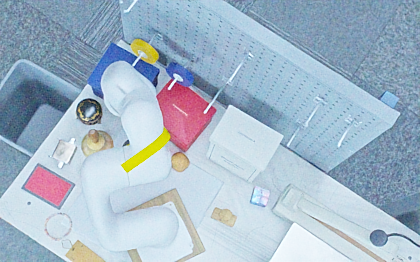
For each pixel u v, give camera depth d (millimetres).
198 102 1734
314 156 1781
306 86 1409
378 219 1824
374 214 1826
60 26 2819
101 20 2837
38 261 2618
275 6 2902
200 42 1549
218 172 1821
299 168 1838
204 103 1735
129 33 1804
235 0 2896
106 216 1415
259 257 1781
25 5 2828
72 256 1748
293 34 2881
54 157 1771
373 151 2798
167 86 1737
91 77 1729
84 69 2788
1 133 2527
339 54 2876
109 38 2823
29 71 2440
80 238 1761
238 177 1822
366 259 1737
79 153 1807
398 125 2828
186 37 1575
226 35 1424
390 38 2906
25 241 2631
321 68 1348
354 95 1340
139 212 1502
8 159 2691
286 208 1750
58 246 1753
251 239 1790
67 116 1825
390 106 1343
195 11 1412
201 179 1814
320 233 1743
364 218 1822
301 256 1726
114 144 1818
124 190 1794
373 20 2918
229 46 1467
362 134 1457
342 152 1628
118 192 1792
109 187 1349
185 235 1690
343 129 1496
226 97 1786
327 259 1729
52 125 2726
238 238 1788
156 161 1342
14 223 1758
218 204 1803
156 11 1545
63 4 2840
